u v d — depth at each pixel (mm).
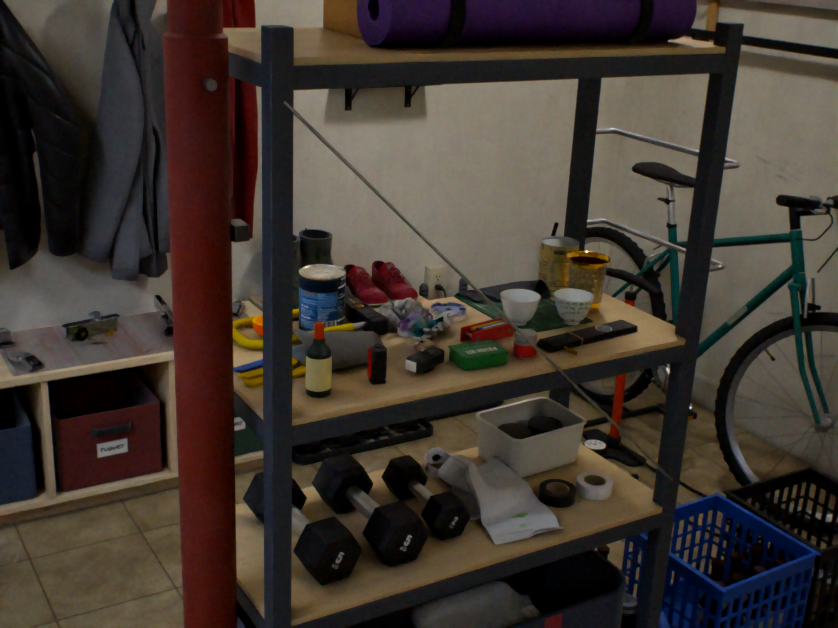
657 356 2037
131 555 2939
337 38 1733
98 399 3376
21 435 2988
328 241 3517
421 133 3764
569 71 1720
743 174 3720
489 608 2437
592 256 2205
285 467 1679
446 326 2023
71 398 3329
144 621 2668
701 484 3459
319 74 1500
